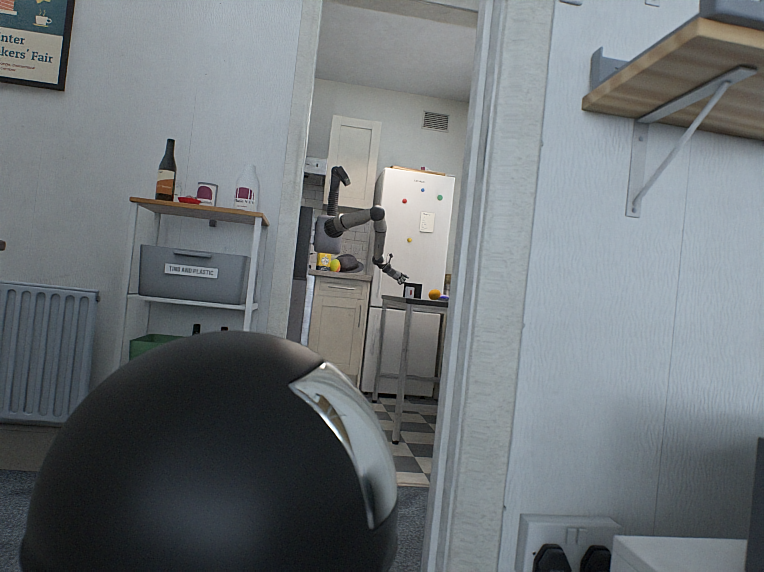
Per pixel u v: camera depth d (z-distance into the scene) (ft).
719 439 2.649
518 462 2.496
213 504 1.215
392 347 12.776
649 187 2.465
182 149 6.520
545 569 2.313
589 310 2.548
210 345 1.559
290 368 1.538
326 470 1.367
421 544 5.438
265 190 6.663
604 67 2.539
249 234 6.635
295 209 6.683
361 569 1.401
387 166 14.848
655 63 1.996
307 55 6.689
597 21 2.556
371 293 12.738
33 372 6.109
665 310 2.606
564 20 2.531
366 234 14.747
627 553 1.741
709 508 2.641
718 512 2.648
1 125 6.223
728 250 2.657
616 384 2.568
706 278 2.639
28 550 1.336
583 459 2.543
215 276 5.678
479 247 2.469
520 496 2.498
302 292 9.837
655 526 2.598
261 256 6.515
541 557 2.362
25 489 5.705
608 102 2.413
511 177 2.435
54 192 6.308
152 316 6.468
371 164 13.690
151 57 6.467
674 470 2.613
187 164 6.528
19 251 6.252
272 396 1.414
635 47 2.584
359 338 12.820
